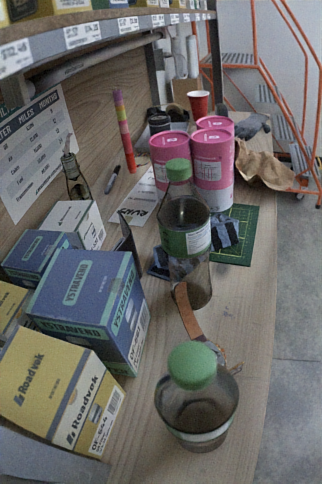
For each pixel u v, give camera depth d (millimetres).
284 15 1510
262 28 1719
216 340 435
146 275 542
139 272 527
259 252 553
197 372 160
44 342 294
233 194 691
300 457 914
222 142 536
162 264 533
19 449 147
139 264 522
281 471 886
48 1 141
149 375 404
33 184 553
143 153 875
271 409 1104
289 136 1791
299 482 829
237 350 418
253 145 869
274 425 1047
